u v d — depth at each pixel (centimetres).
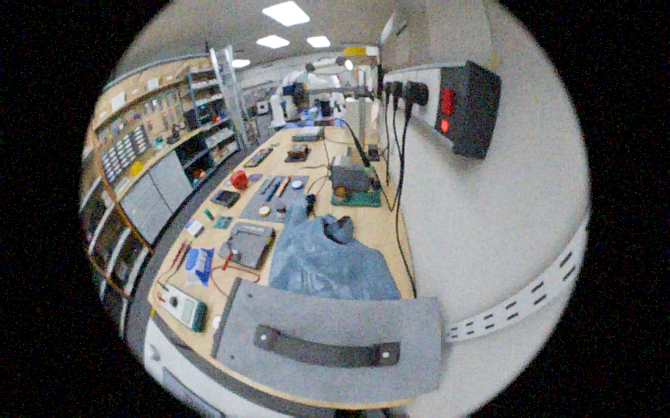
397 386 6.7
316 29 262.3
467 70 7.5
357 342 11.7
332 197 51.4
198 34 93.5
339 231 37.3
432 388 5.0
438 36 13.3
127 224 69.0
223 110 253.4
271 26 194.0
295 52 495.8
